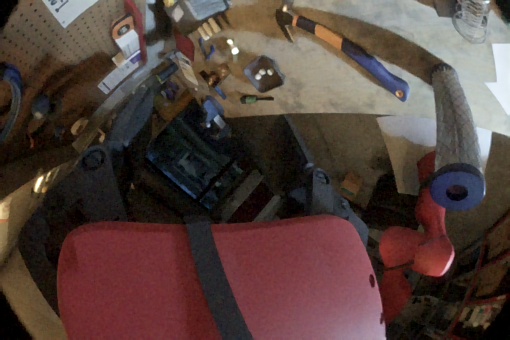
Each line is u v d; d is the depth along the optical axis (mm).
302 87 443
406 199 1147
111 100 807
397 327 1718
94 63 333
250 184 5190
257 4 285
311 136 2118
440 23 73
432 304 944
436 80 129
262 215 5746
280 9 250
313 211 60
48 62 118
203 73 739
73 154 554
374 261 3984
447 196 81
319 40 285
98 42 264
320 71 355
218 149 7868
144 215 2315
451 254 152
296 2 232
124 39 318
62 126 337
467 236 718
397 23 139
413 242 258
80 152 818
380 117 454
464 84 100
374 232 1363
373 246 3526
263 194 5576
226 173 15057
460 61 83
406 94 212
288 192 85
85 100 459
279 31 327
